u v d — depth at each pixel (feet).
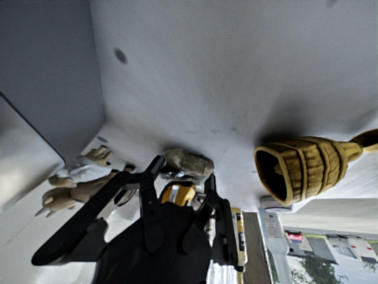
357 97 0.213
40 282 5.939
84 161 0.361
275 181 0.363
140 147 0.437
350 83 0.195
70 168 0.340
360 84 0.195
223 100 0.244
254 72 0.196
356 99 0.216
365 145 0.277
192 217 0.301
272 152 0.227
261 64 0.186
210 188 0.418
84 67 0.172
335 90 0.207
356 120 0.252
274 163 0.377
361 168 4.127
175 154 0.374
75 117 0.196
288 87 0.210
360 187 5.485
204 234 0.286
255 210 1.389
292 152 0.202
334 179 0.206
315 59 0.174
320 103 0.229
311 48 0.164
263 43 0.165
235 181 0.638
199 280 0.216
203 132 0.333
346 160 0.204
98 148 0.477
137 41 0.177
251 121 0.283
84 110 0.210
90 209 0.209
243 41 0.165
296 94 0.219
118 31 0.170
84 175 0.358
